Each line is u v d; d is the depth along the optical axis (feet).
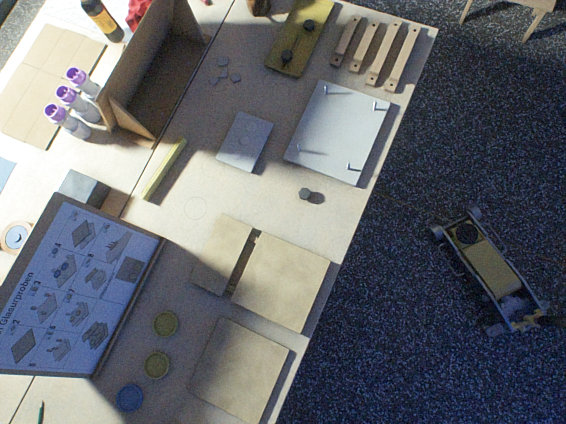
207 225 3.801
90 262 3.288
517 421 5.406
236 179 3.879
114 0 4.555
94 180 3.773
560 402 5.402
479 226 5.805
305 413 5.725
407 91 3.898
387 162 6.471
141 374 3.542
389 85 3.885
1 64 7.816
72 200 3.062
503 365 5.587
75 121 3.920
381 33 4.081
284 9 4.280
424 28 4.040
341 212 3.687
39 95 4.341
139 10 4.296
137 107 4.164
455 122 6.502
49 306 3.112
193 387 3.429
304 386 5.812
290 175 3.827
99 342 3.524
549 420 5.367
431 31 4.023
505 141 6.336
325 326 5.977
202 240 3.772
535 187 6.115
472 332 5.732
